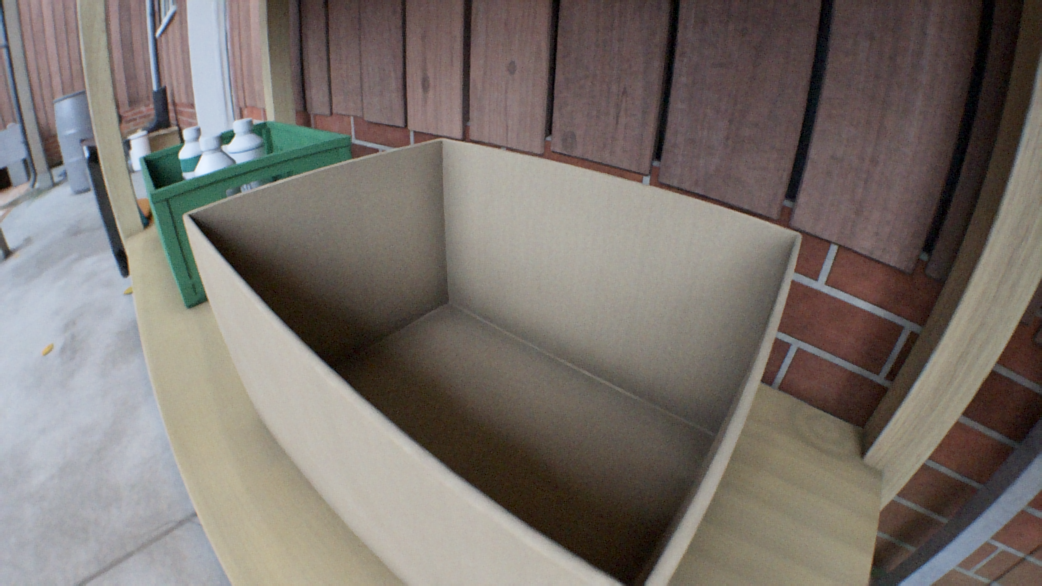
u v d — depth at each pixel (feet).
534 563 0.281
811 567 0.765
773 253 0.861
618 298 1.180
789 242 0.828
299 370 0.464
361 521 0.676
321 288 1.177
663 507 0.946
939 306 0.852
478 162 1.296
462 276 1.568
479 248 1.450
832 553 0.786
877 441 0.976
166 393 1.118
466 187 1.372
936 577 0.957
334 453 0.537
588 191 1.102
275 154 1.642
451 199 1.440
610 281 1.174
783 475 1.019
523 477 1.021
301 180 1.005
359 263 1.264
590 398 1.273
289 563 0.751
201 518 0.787
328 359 1.281
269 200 0.949
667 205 0.981
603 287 1.197
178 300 1.591
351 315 1.305
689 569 0.807
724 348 1.030
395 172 1.251
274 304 1.059
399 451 0.346
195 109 6.417
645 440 1.134
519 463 1.058
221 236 0.870
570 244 1.208
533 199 1.225
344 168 1.100
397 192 1.287
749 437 1.149
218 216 0.847
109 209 2.202
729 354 1.027
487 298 1.529
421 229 1.429
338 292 1.234
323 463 0.643
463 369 1.359
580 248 1.193
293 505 0.885
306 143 2.239
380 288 1.370
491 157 1.256
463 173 1.355
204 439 0.999
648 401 1.257
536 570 0.285
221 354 1.325
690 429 1.168
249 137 1.972
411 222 1.381
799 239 0.781
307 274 1.121
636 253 1.088
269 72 2.644
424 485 0.345
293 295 1.103
